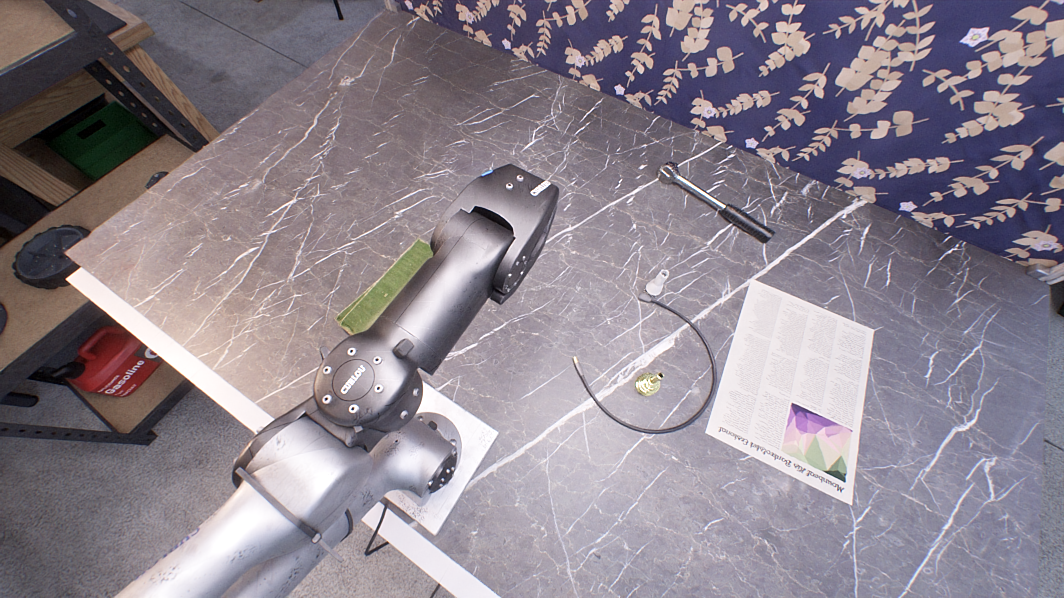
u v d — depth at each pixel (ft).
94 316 3.419
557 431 1.901
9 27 2.523
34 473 4.436
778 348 2.087
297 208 2.467
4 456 4.510
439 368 2.031
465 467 1.786
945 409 1.956
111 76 3.650
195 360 2.052
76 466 4.470
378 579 4.030
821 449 1.870
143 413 4.411
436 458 1.401
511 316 2.159
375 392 0.878
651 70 2.607
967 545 1.707
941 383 2.013
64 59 2.522
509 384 1.998
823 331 2.130
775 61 2.183
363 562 4.092
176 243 2.350
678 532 1.722
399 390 0.893
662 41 2.425
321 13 8.233
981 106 1.871
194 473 4.445
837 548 1.700
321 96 2.910
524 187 1.181
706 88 2.505
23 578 4.016
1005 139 1.918
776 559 1.681
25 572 4.038
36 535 4.178
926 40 1.797
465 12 3.047
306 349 2.071
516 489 1.791
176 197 2.499
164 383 4.558
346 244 2.354
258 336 2.101
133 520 4.243
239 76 7.362
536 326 2.135
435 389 1.985
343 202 2.489
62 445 4.565
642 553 1.688
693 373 2.028
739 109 2.496
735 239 2.386
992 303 2.210
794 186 2.567
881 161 2.290
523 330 2.124
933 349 2.091
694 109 2.659
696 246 2.362
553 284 2.246
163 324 2.127
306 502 0.789
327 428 0.899
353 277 2.258
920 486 1.806
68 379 4.141
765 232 2.313
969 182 2.137
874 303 2.206
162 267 2.279
